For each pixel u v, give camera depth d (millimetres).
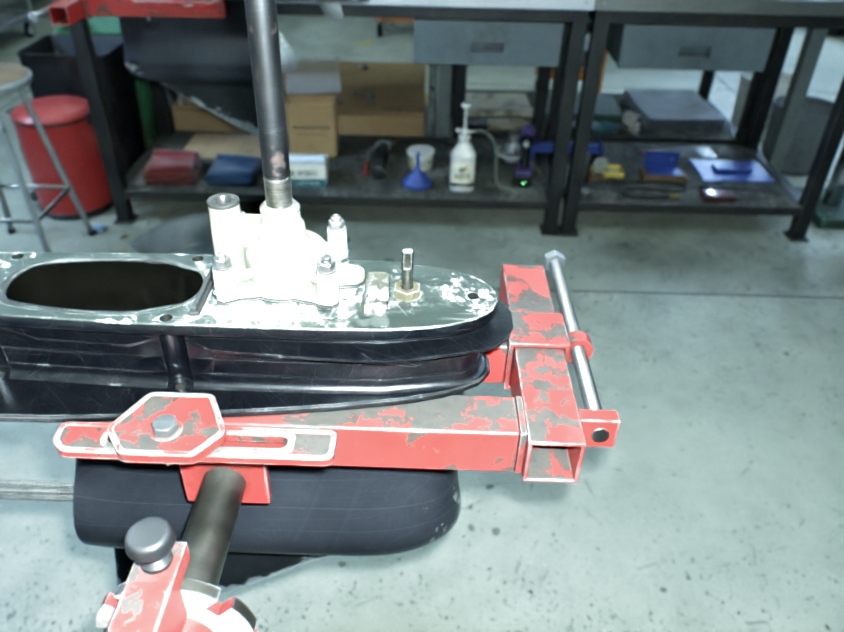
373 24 5629
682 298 2491
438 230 2864
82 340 611
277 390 643
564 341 721
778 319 2397
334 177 2929
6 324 603
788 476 1823
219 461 581
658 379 2128
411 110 3339
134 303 704
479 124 3373
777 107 3297
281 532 750
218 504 617
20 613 1474
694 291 2530
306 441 595
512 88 4374
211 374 639
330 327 596
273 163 559
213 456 578
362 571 1571
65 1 1951
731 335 2317
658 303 2462
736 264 2689
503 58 2472
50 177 2763
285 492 735
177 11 1998
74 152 2739
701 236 2865
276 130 544
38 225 2424
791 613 1507
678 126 3436
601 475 1813
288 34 5328
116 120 3013
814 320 2396
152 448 570
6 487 796
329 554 776
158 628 456
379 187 2859
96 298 697
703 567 1596
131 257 679
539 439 614
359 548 761
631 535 1663
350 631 1455
